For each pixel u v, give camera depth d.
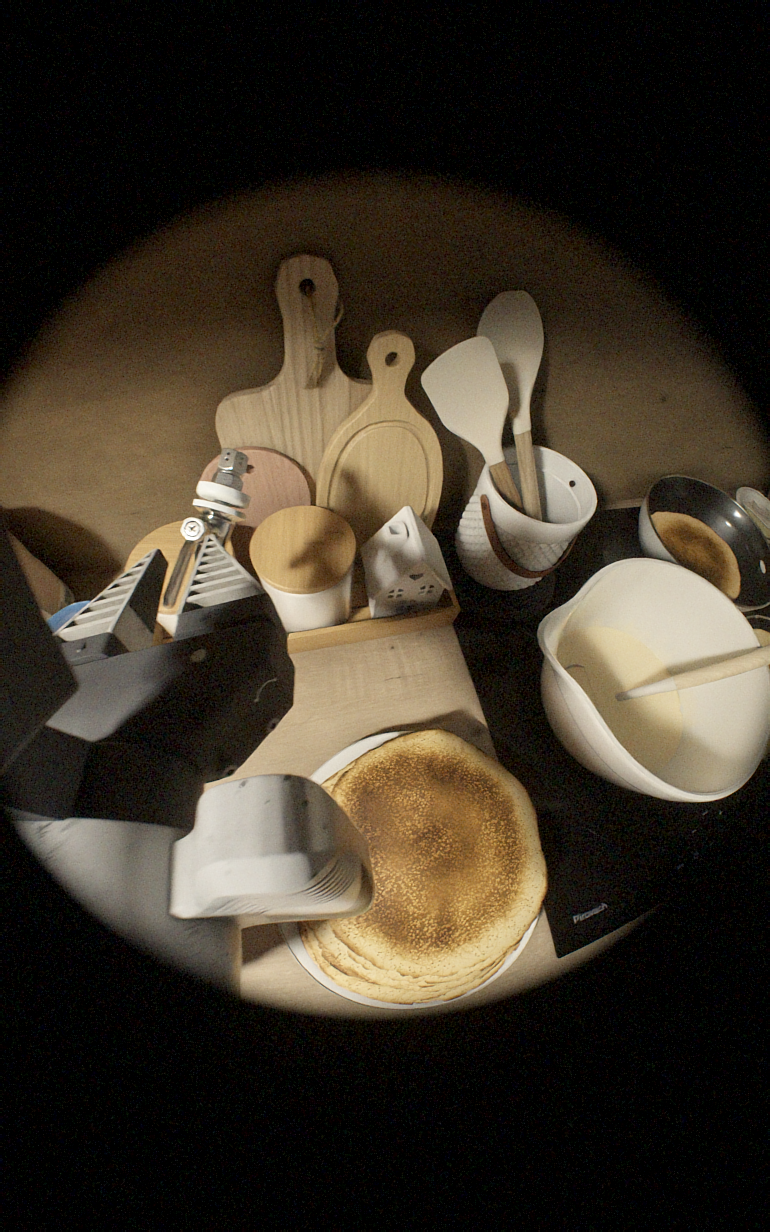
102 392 0.283
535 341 0.315
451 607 0.430
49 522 0.383
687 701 0.380
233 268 0.232
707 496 0.572
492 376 0.293
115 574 0.471
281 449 0.348
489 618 0.472
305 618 0.383
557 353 0.344
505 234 0.242
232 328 0.269
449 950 0.260
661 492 0.578
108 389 0.282
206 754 0.118
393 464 0.376
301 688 0.416
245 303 0.255
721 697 0.344
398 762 0.336
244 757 0.133
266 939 0.296
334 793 0.318
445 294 0.279
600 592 0.382
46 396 0.268
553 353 0.343
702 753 0.329
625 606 0.405
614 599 0.398
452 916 0.271
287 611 0.376
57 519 0.383
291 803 0.067
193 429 0.337
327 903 0.079
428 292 0.276
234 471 0.240
